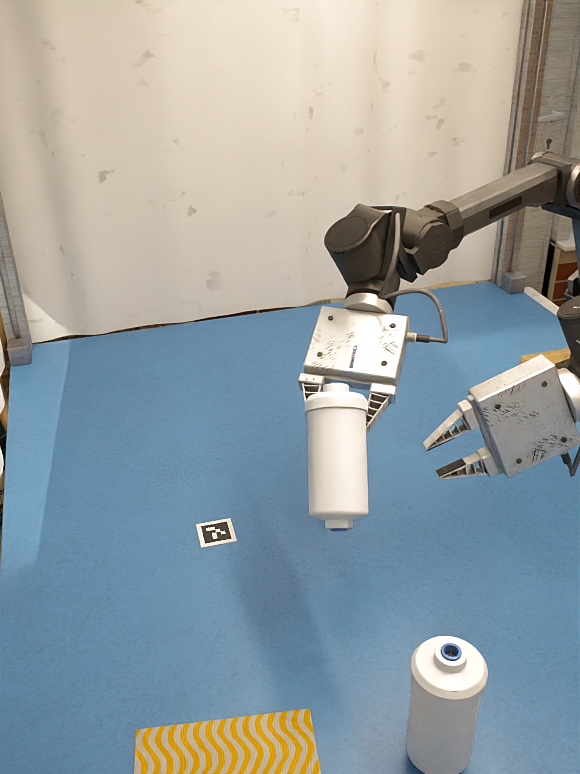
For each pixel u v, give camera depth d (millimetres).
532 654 827
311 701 781
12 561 963
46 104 1284
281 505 1050
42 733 753
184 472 1117
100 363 1404
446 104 1491
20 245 1383
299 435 1194
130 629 866
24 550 980
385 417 1234
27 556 971
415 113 1476
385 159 1516
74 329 1501
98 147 1344
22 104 1279
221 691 793
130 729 756
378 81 1433
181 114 1353
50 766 723
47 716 770
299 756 727
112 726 759
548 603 889
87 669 819
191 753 732
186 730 753
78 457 1153
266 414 1248
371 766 719
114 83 1301
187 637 855
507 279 1636
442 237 914
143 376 1360
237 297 1563
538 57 1442
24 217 1364
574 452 1144
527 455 822
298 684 799
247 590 915
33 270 1414
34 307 1446
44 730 756
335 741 742
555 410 805
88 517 1034
